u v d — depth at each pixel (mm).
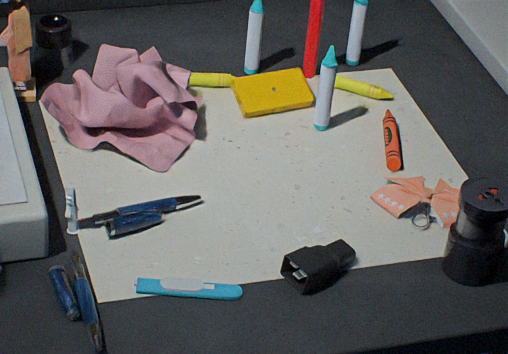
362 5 1390
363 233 1189
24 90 1323
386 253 1168
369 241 1180
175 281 1099
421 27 1523
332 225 1195
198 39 1455
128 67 1256
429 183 1263
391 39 1493
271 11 1523
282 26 1496
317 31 1369
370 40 1487
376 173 1269
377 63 1445
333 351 1059
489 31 1475
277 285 1121
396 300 1118
